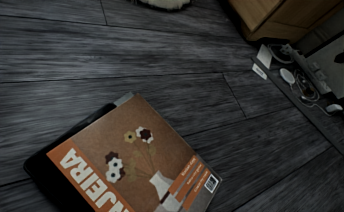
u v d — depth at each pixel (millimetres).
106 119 323
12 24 394
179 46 599
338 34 853
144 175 301
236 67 678
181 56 577
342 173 611
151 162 316
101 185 268
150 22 601
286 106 682
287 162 528
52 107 341
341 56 856
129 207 269
